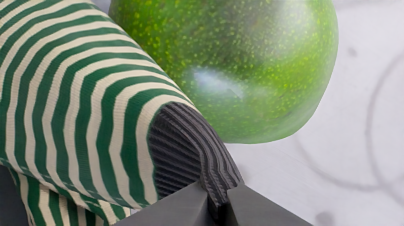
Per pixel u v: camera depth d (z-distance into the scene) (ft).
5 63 0.783
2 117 0.783
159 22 0.851
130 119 0.680
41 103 0.745
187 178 0.673
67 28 0.790
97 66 0.723
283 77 0.901
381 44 1.240
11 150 0.790
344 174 1.224
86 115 0.711
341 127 1.218
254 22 0.863
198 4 0.844
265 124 0.946
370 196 1.244
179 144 0.653
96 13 0.830
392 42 1.248
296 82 0.918
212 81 0.873
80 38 0.772
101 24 0.813
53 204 1.005
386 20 1.241
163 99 0.682
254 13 0.861
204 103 0.895
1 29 0.813
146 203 0.735
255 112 0.918
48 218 0.997
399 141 1.261
